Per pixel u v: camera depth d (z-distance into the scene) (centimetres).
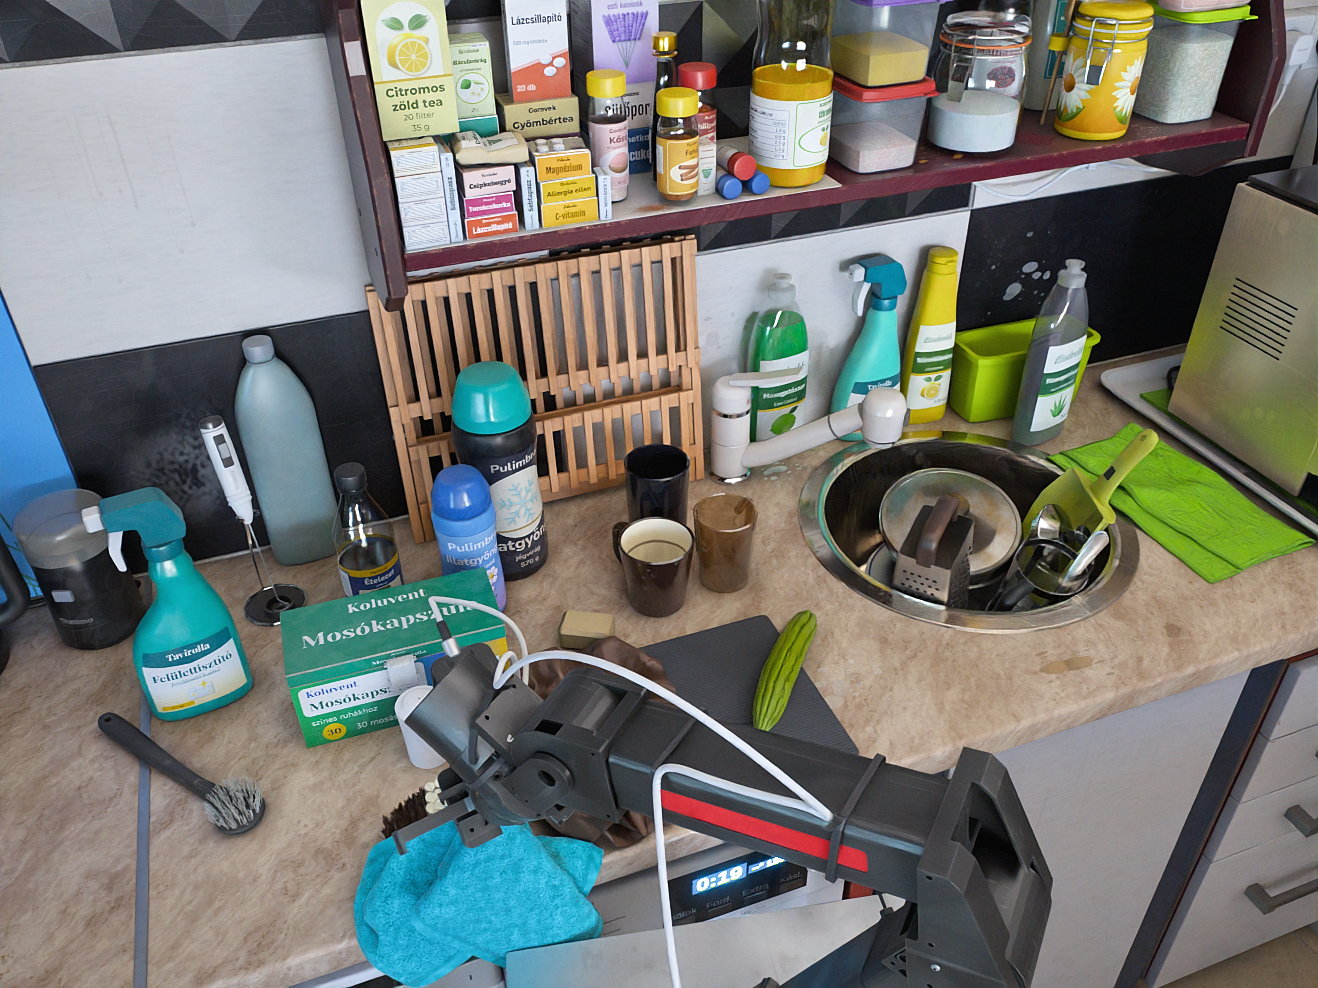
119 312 115.3
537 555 131.0
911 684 116.1
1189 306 172.7
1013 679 116.4
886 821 54.0
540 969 92.3
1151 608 125.3
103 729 110.8
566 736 61.8
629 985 91.0
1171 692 118.3
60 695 117.0
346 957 93.5
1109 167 151.4
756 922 95.5
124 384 119.7
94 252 111.1
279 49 106.8
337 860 99.3
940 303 147.5
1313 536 135.6
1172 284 168.6
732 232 136.5
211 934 93.4
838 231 142.0
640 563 119.4
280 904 95.7
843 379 151.1
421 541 137.3
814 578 130.7
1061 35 125.2
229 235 114.9
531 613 126.4
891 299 144.3
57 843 101.4
